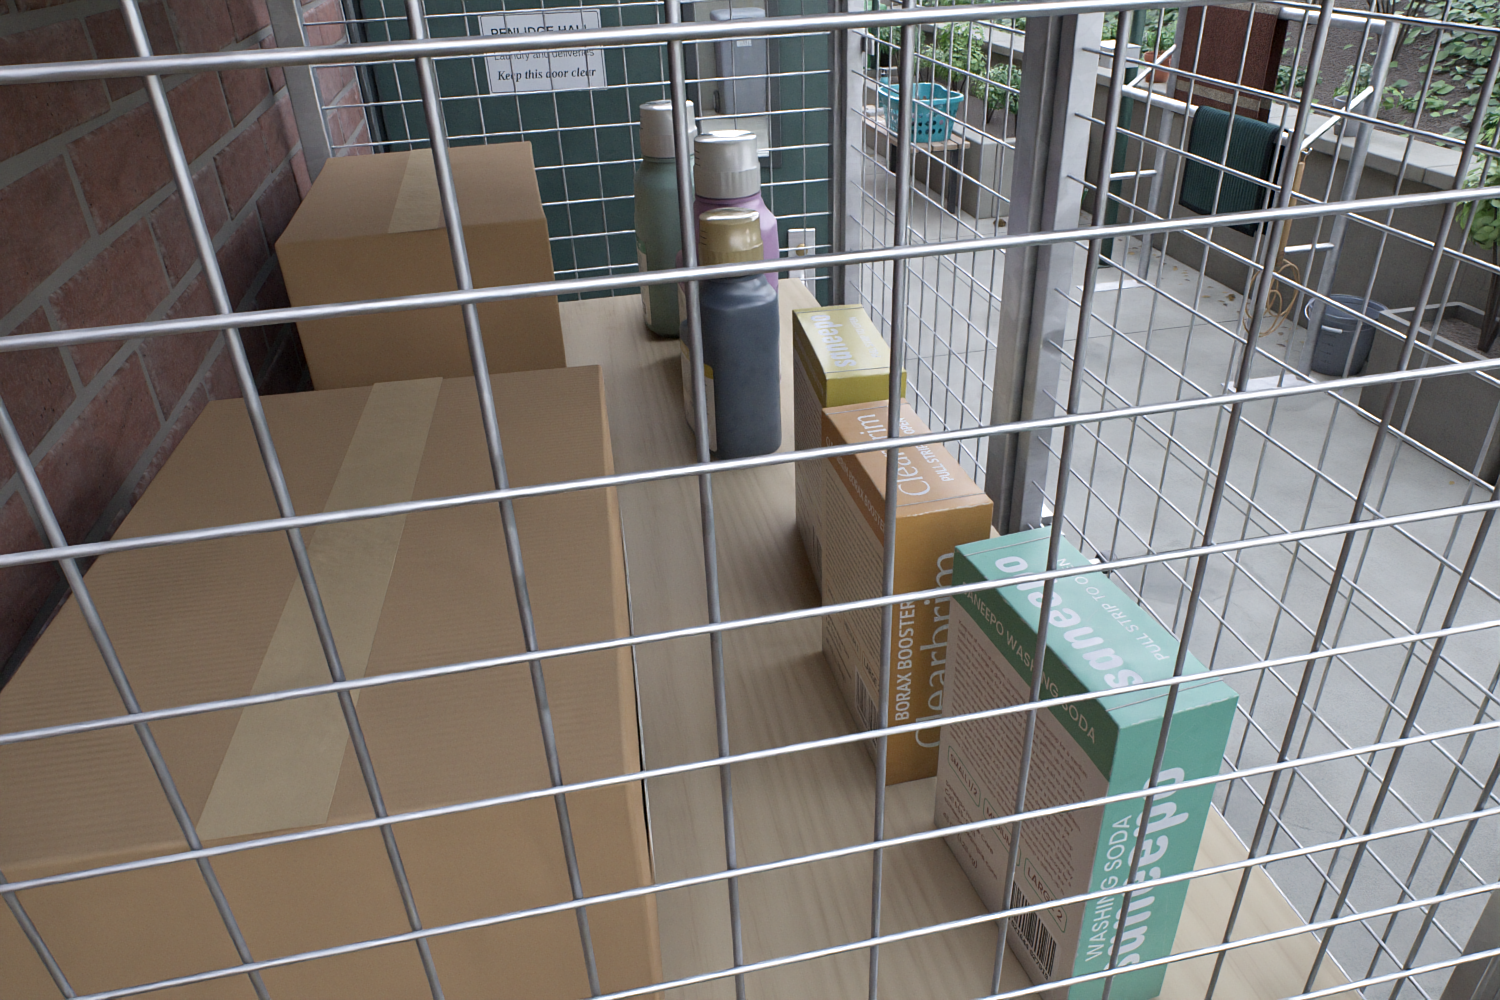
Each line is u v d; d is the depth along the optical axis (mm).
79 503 676
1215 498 300
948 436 266
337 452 647
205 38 1076
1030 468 1021
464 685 449
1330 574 3009
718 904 607
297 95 1323
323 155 1364
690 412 1103
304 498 598
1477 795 2278
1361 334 4053
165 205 901
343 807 391
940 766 625
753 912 602
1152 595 2954
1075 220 898
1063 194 884
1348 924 2013
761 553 927
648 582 895
